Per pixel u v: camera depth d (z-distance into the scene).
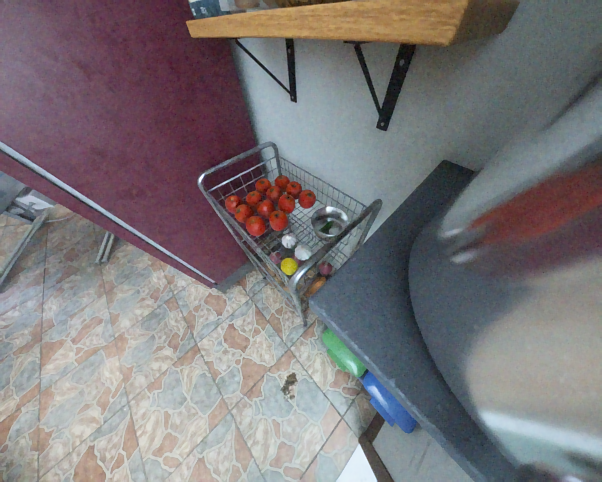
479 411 0.076
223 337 0.925
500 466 0.083
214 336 0.929
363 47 0.241
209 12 0.231
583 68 0.051
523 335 0.053
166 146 0.421
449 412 0.096
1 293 1.123
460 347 0.079
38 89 0.254
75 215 1.570
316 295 0.141
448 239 0.092
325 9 0.125
